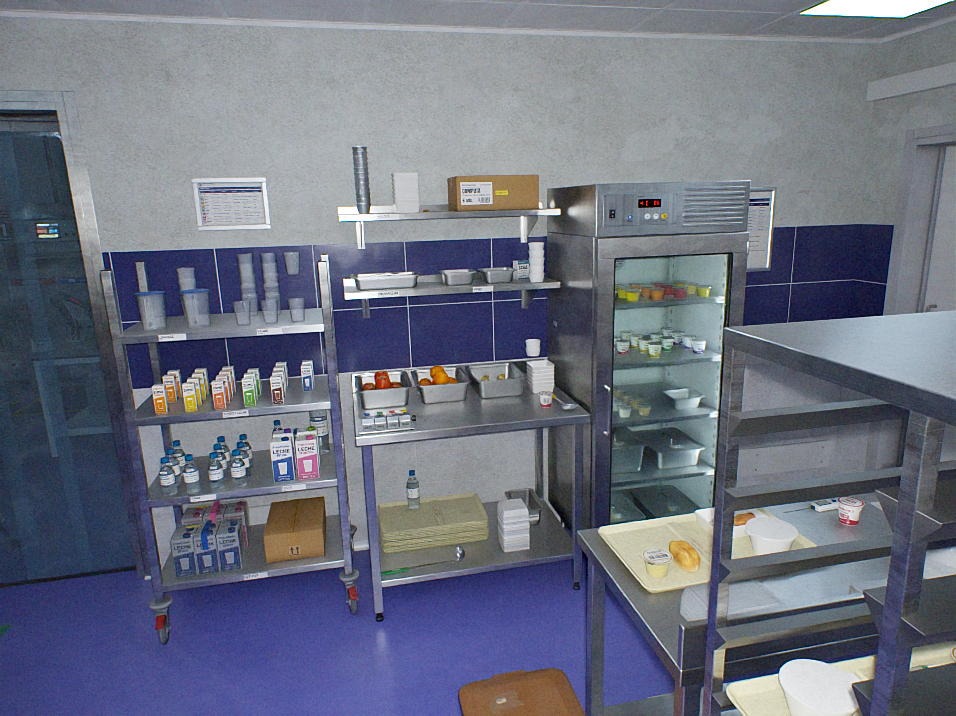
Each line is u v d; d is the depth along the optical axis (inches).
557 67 126.72
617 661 103.76
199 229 118.81
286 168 120.11
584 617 114.89
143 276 114.48
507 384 124.39
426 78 121.91
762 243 145.07
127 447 124.93
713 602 45.25
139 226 116.96
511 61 124.57
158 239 118.12
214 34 112.75
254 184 119.47
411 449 138.05
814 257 149.00
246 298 123.76
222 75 114.42
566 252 122.16
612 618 114.43
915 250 138.94
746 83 135.94
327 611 118.58
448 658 105.44
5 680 103.61
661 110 133.25
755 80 136.22
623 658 104.40
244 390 106.85
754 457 157.06
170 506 129.58
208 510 121.32
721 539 43.75
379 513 128.75
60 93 109.59
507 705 68.67
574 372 122.92
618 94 130.55
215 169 117.55
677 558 65.34
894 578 29.60
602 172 133.48
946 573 63.75
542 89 127.04
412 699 96.93
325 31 116.41
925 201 136.70
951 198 134.13
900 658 30.06
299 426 131.62
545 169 130.74
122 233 116.62
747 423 40.82
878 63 141.40
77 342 210.54
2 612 121.34
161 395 104.25
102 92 111.09
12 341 269.67
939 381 28.11
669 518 74.57
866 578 63.20
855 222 149.26
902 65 135.59
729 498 42.33
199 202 117.84
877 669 31.05
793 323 41.77
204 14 109.57
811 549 45.29
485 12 112.21
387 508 132.16
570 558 121.00
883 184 142.38
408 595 122.75
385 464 137.53
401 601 120.95
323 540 117.26
